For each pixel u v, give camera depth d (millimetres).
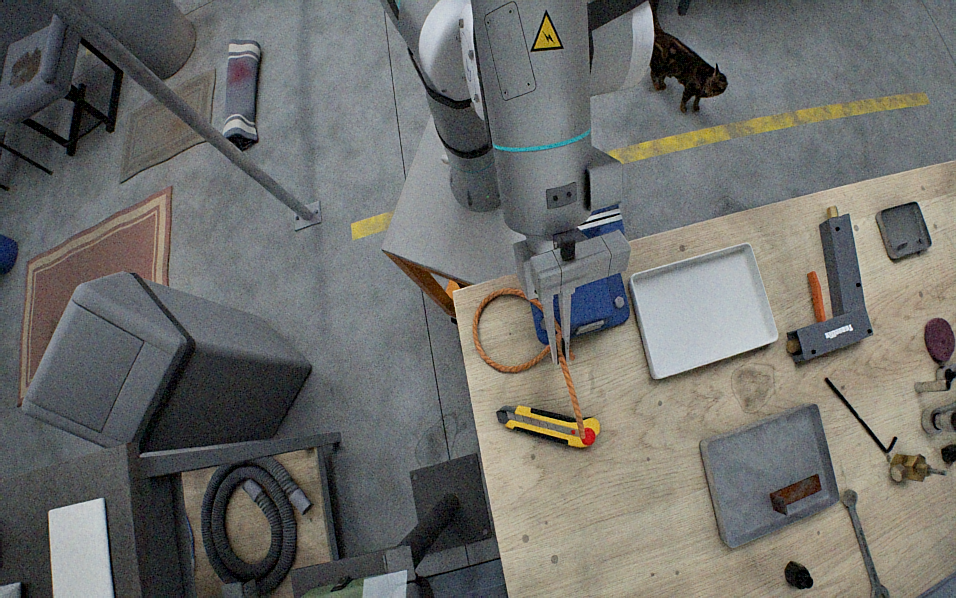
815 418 561
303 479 1250
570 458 577
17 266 1641
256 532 1221
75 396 725
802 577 508
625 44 354
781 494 552
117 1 1356
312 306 1557
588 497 567
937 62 1743
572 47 260
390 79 1736
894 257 610
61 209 1689
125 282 871
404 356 1515
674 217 1592
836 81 1708
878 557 537
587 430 557
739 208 1596
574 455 577
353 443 1461
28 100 1374
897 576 530
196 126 984
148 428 867
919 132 1661
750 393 587
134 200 1674
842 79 1711
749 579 540
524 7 238
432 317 1539
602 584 545
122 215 1651
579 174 316
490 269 794
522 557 554
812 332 573
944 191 643
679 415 584
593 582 546
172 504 729
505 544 557
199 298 1190
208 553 1165
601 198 332
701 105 1684
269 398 1327
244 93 1676
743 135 1655
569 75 269
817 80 1708
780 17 1776
